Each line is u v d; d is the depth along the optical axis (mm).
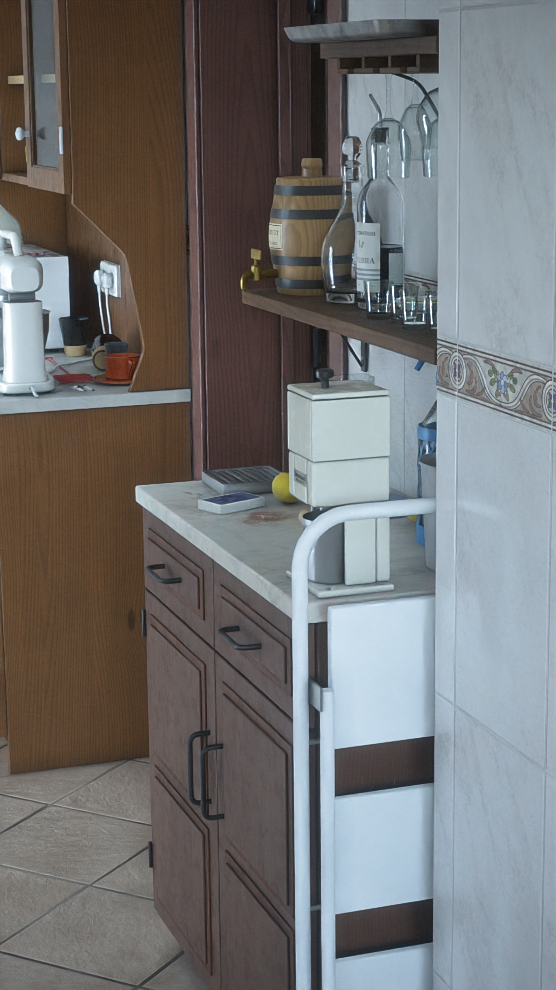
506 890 2328
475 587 2342
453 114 2289
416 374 3190
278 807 2754
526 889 2273
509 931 2329
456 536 2383
